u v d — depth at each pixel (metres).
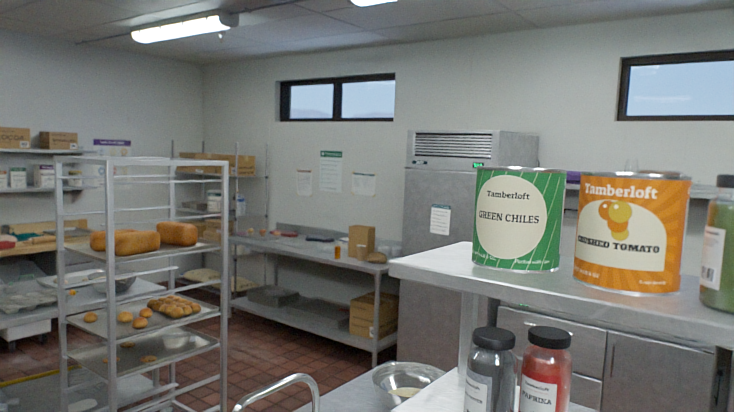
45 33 4.874
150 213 6.073
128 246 2.581
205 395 3.792
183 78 6.250
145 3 3.678
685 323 0.673
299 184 5.585
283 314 4.944
